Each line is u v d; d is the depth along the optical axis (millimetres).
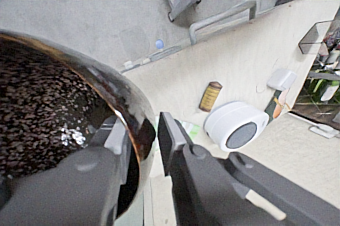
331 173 475
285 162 559
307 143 593
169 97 369
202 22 297
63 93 95
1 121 74
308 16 360
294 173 514
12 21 685
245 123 375
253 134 430
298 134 644
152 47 984
